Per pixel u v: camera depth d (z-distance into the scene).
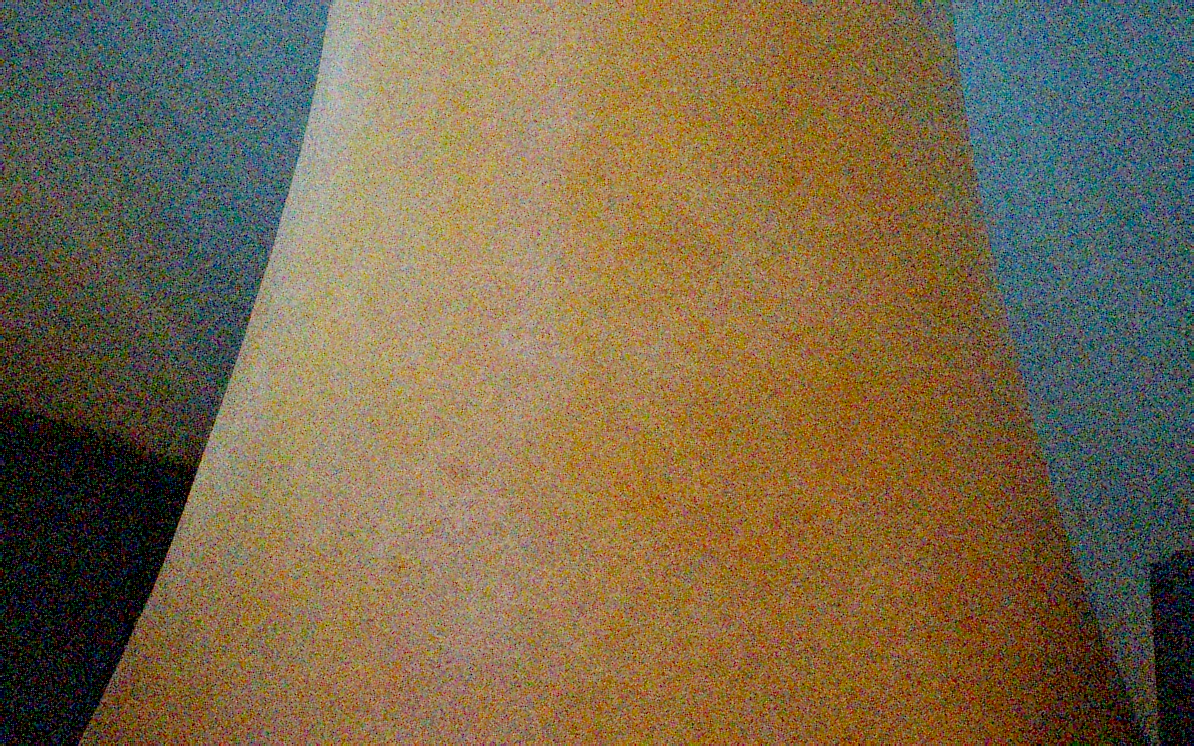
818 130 0.140
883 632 0.132
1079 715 0.139
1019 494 0.142
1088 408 0.264
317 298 0.144
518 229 0.138
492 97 0.141
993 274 0.150
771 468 0.133
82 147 0.243
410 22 0.145
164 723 0.139
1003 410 0.144
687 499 0.132
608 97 0.139
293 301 0.146
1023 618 0.138
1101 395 0.263
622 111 0.138
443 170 0.141
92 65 0.238
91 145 0.243
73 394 0.261
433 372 0.137
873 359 0.137
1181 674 0.142
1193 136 0.245
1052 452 0.267
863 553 0.133
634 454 0.133
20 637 0.239
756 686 0.129
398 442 0.136
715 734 0.127
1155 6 0.237
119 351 0.258
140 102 0.241
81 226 0.249
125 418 0.263
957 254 0.145
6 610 0.241
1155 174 0.247
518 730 0.127
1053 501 0.148
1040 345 0.259
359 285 0.142
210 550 0.144
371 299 0.141
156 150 0.244
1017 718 0.134
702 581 0.130
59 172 0.245
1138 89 0.242
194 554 0.145
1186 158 0.246
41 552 0.248
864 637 0.131
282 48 0.237
